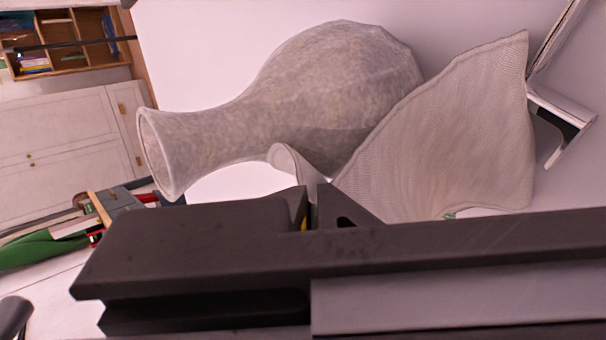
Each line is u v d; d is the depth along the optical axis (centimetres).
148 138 13.5
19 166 277.8
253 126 13.2
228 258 5.1
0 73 306.6
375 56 14.0
